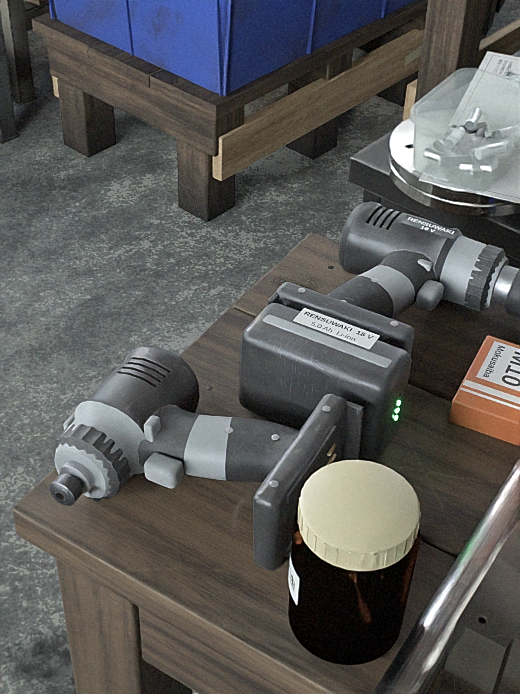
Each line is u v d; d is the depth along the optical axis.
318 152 2.294
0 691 1.317
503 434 0.798
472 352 0.879
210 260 2.010
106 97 2.127
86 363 1.780
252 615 0.679
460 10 1.973
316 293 0.816
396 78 2.345
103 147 2.295
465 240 0.900
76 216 2.109
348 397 0.750
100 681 0.855
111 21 2.019
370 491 0.612
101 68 2.092
